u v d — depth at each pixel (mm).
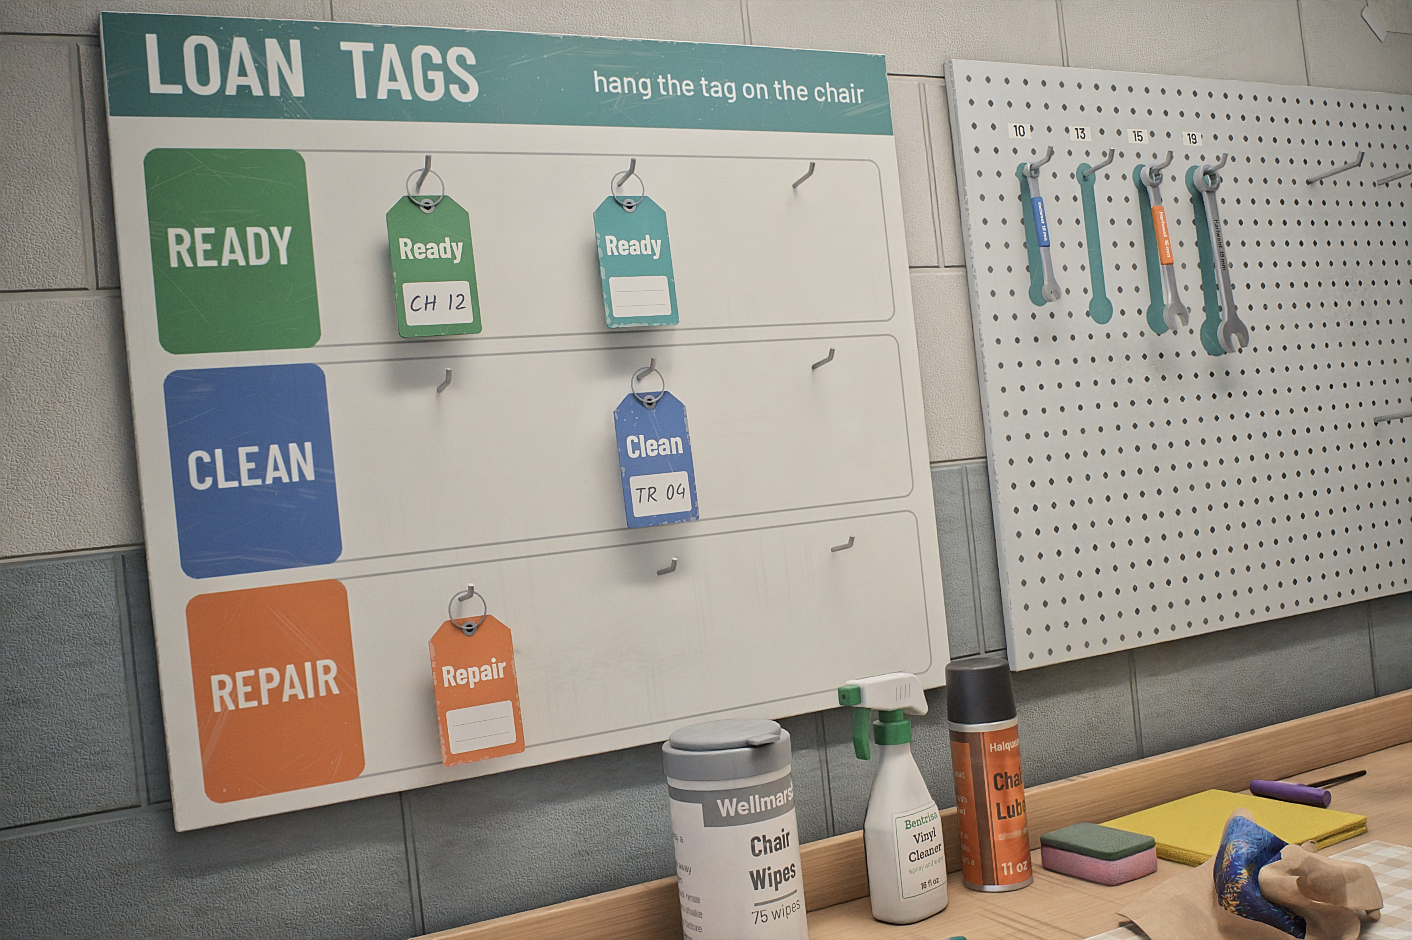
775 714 1210
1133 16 1476
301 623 1031
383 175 1079
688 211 1200
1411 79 1691
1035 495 1357
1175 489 1443
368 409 1064
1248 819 1042
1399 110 1653
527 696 1109
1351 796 1372
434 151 1099
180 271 1006
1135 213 1440
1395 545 1601
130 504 994
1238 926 1001
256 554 1019
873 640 1261
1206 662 1469
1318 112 1584
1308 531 1533
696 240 1202
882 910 1147
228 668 1006
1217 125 1505
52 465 972
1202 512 1459
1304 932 958
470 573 1093
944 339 1335
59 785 962
